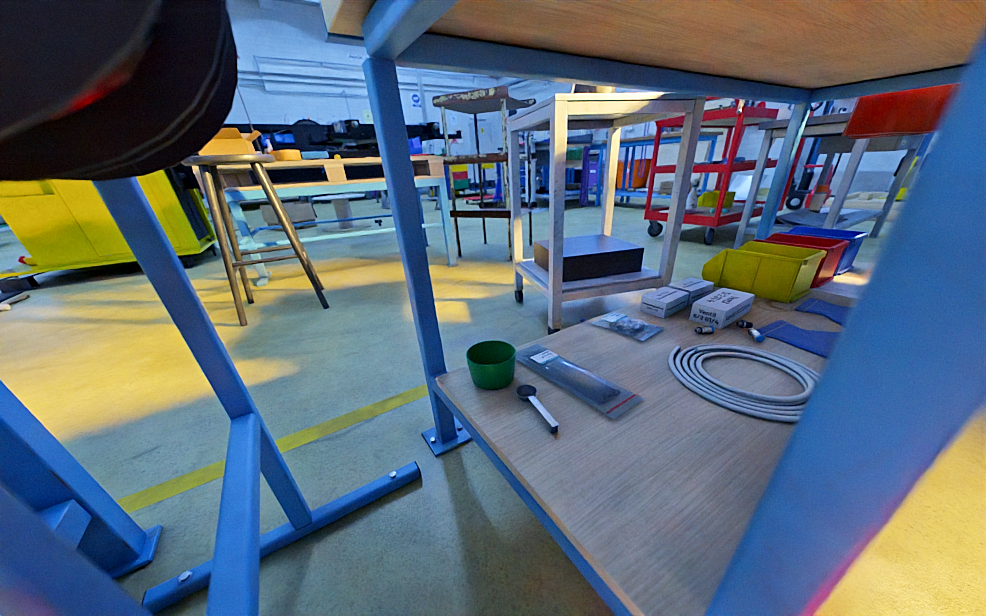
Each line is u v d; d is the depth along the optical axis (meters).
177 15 0.203
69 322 1.680
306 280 2.145
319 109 7.429
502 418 0.555
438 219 4.400
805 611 0.178
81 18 0.110
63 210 2.248
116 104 0.203
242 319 1.517
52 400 1.067
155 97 0.210
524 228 3.472
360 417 0.919
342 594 0.535
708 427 0.514
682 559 0.348
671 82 0.786
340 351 1.266
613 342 0.766
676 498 0.410
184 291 0.401
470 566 0.563
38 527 0.131
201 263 2.737
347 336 1.380
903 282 0.114
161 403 1.023
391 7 0.359
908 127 1.072
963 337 0.107
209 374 0.446
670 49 0.641
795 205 3.649
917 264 0.110
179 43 0.207
